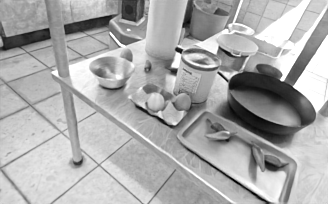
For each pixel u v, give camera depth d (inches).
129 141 38.33
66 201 28.93
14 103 41.20
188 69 20.29
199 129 19.83
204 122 20.69
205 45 50.89
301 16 68.98
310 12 67.17
